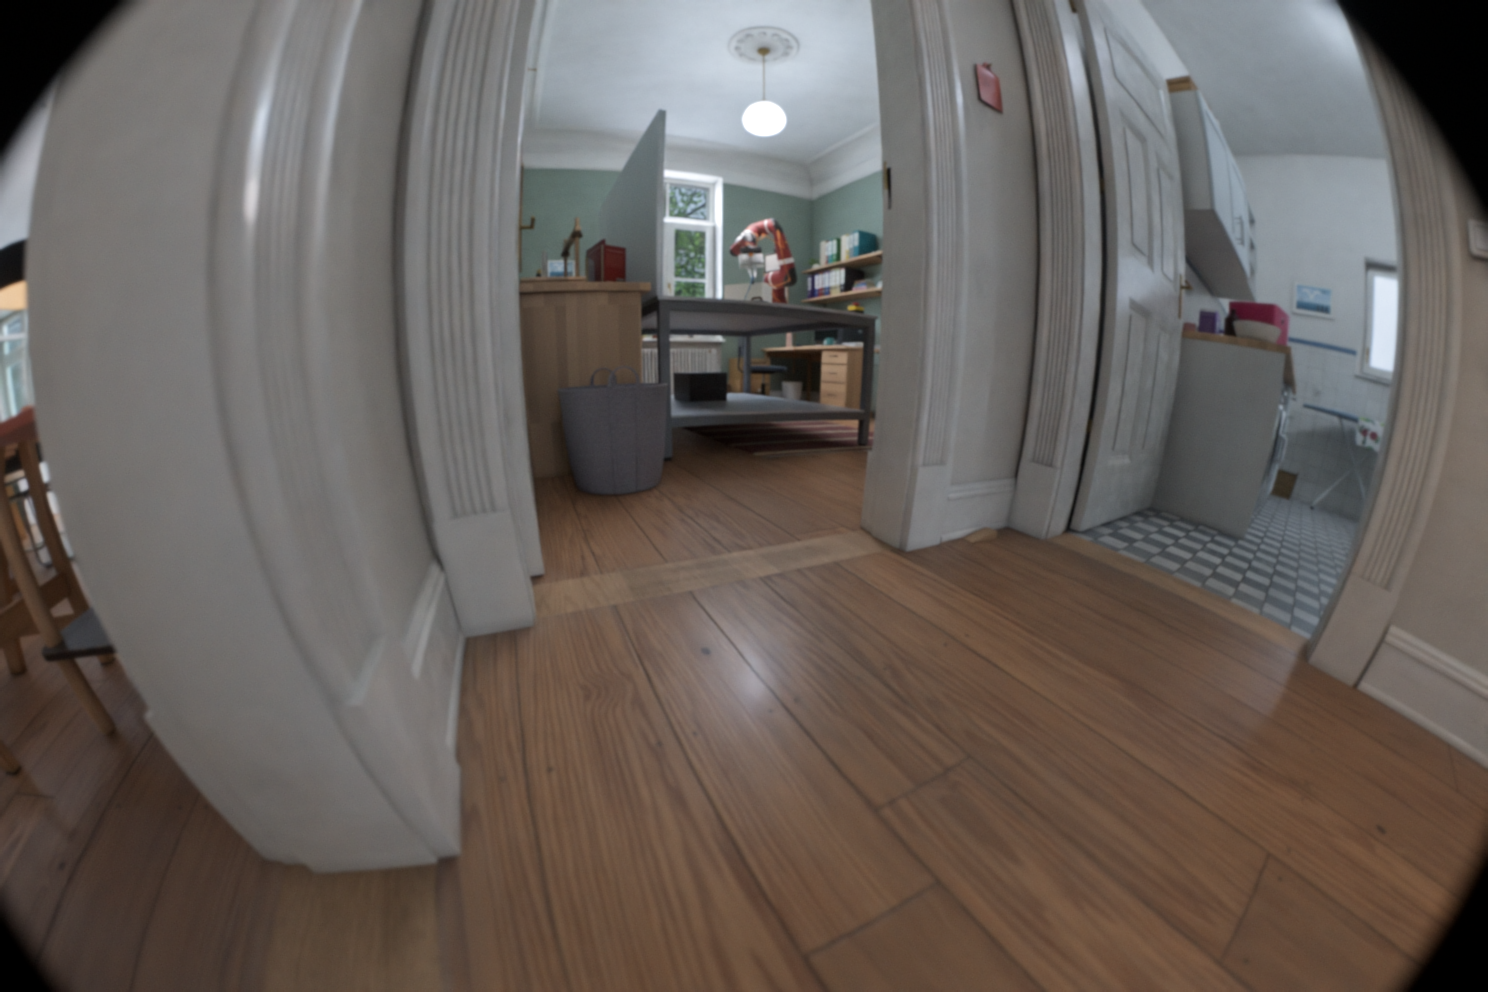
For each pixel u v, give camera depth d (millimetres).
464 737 532
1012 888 324
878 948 291
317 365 265
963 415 1116
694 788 486
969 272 957
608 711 608
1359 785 228
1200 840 298
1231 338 1132
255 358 184
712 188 4635
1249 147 1448
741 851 404
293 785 258
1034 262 1039
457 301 573
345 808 286
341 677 268
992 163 858
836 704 626
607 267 1742
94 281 85
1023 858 355
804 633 806
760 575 1030
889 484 1168
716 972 277
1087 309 979
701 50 2261
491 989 235
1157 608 818
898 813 439
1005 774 472
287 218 192
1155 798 378
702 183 4564
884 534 1219
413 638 491
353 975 204
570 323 1716
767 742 559
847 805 457
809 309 2198
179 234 112
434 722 439
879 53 744
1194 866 271
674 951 296
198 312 140
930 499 1129
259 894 236
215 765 217
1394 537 329
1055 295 1026
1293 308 1821
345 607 306
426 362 583
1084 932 255
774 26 1942
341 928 244
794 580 1006
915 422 1050
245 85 90
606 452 1560
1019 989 222
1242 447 1205
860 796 468
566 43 1997
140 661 177
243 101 96
